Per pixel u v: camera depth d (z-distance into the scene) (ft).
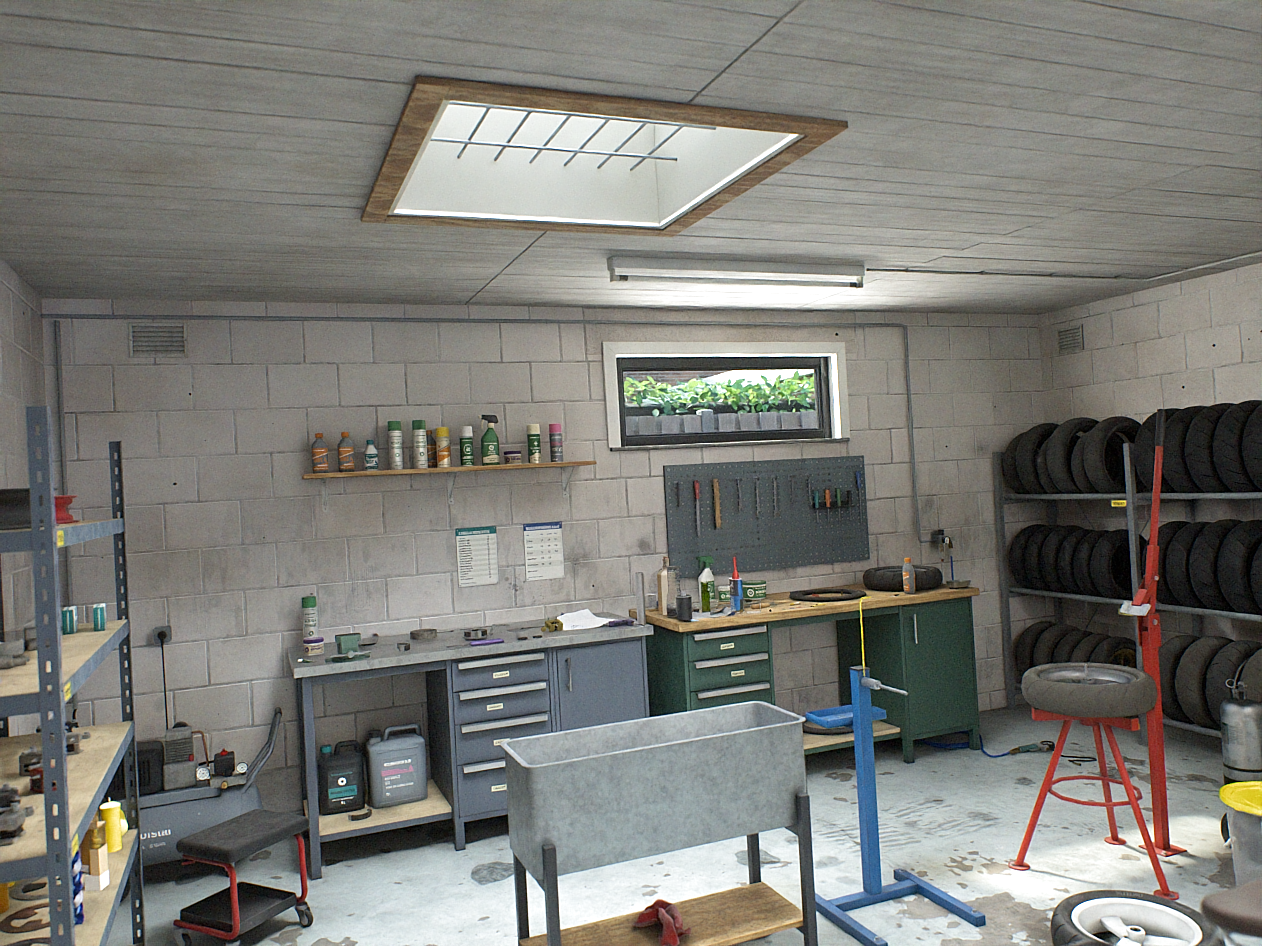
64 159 8.282
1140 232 13.331
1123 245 14.121
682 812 9.313
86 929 8.053
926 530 19.320
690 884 12.122
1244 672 15.113
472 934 11.094
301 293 14.270
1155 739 12.342
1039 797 12.054
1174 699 16.340
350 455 14.687
